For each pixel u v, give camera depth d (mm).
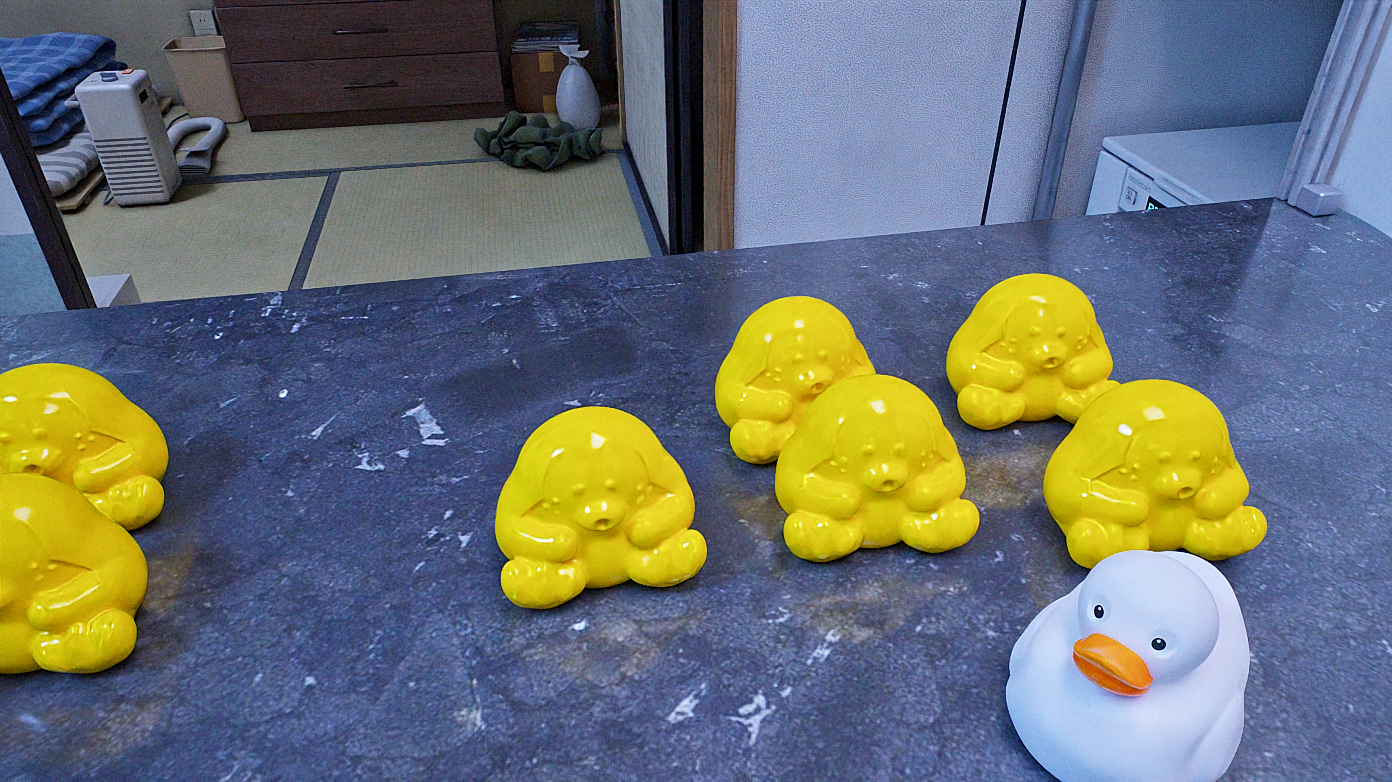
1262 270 641
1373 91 685
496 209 2649
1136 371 538
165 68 3401
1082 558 396
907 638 377
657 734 341
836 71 1270
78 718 350
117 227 2560
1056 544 422
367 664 369
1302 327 577
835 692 356
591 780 326
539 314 599
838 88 1282
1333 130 700
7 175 1172
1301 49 1379
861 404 394
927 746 337
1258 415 502
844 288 625
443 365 549
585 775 328
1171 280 630
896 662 368
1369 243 673
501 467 470
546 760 333
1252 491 451
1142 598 299
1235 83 1388
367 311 604
